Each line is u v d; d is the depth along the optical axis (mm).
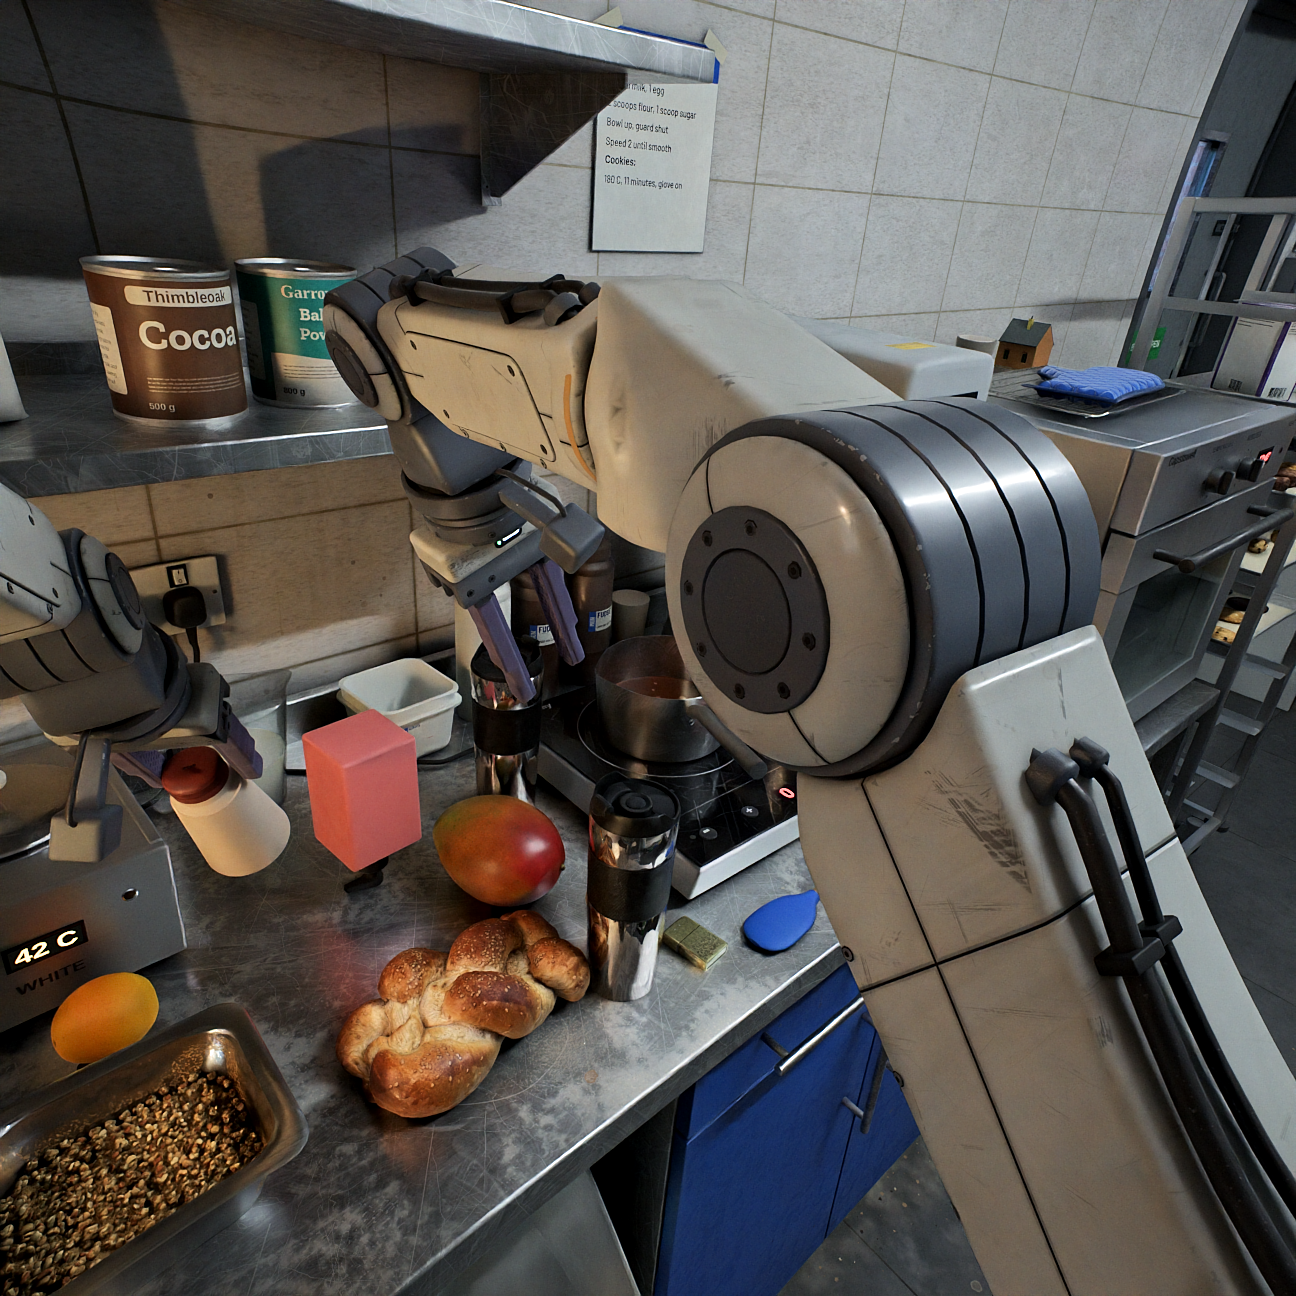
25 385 832
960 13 1575
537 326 302
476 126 1078
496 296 320
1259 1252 188
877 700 204
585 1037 815
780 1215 1246
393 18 711
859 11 1418
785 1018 1006
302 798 1083
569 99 967
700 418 247
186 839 1006
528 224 1169
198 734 532
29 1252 624
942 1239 1592
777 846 1038
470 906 946
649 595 1549
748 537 217
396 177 1037
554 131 995
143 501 986
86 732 469
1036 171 1916
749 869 1031
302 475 1091
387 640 1260
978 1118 223
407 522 1211
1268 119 2924
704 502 231
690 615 242
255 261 856
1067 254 2137
